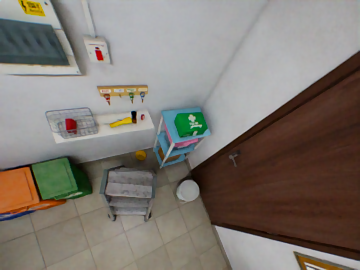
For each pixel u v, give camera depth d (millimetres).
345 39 512
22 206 1011
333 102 591
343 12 497
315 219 803
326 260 822
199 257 1900
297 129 737
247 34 799
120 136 1334
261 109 869
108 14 507
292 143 780
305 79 644
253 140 993
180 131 1121
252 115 935
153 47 675
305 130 708
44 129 903
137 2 506
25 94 659
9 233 1286
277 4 645
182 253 1827
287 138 794
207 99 1275
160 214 1828
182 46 724
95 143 1286
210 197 1850
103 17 510
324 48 564
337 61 545
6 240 1269
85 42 532
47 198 1073
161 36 642
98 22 517
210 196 1841
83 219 1513
